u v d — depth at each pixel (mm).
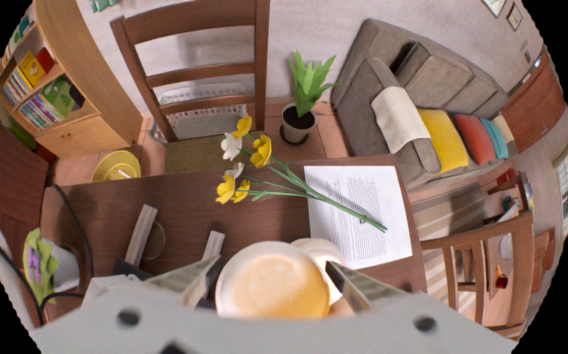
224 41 843
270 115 1329
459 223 1132
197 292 72
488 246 646
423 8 638
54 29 255
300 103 954
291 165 343
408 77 738
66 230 234
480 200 1253
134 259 230
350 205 324
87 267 219
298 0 679
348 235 302
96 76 649
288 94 1312
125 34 300
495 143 885
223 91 1105
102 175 942
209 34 785
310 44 932
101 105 727
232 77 1088
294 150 1233
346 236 301
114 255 241
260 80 536
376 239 302
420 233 1076
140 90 451
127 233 261
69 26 342
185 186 308
